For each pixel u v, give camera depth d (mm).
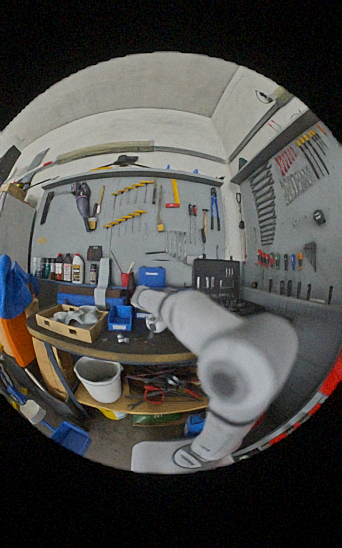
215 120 1135
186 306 173
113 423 354
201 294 195
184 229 1066
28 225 783
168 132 1115
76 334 403
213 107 959
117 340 438
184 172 989
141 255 1018
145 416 428
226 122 914
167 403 476
